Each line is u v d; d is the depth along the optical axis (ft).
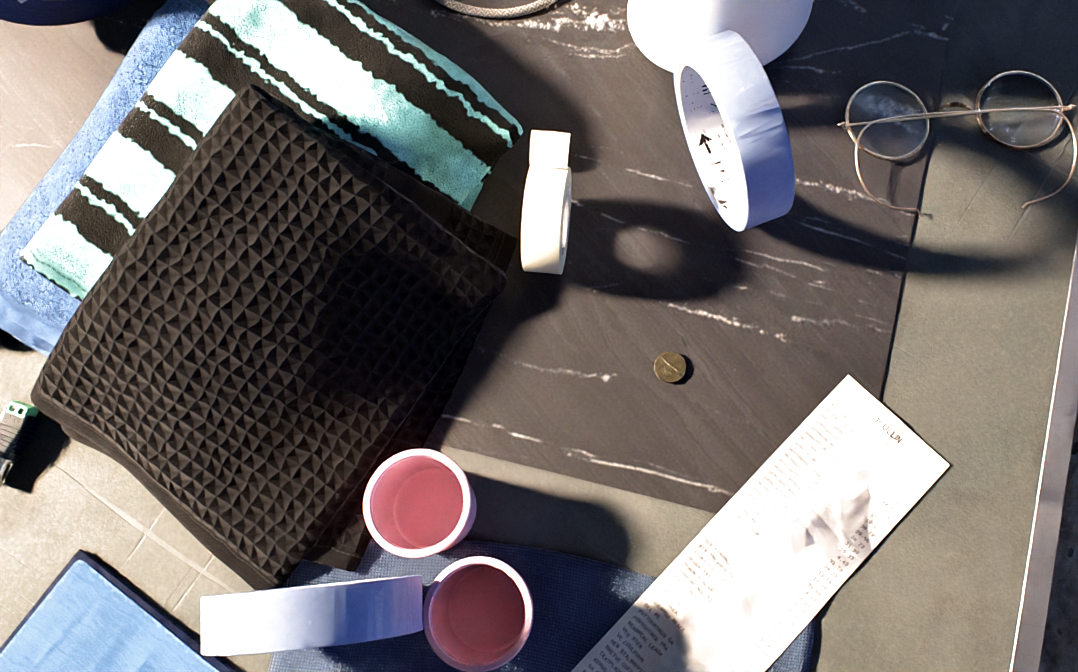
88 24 1.783
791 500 1.578
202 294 1.449
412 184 1.556
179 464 1.523
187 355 1.460
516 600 1.546
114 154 1.536
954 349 1.633
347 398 1.537
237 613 1.266
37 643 1.534
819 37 1.754
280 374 1.490
